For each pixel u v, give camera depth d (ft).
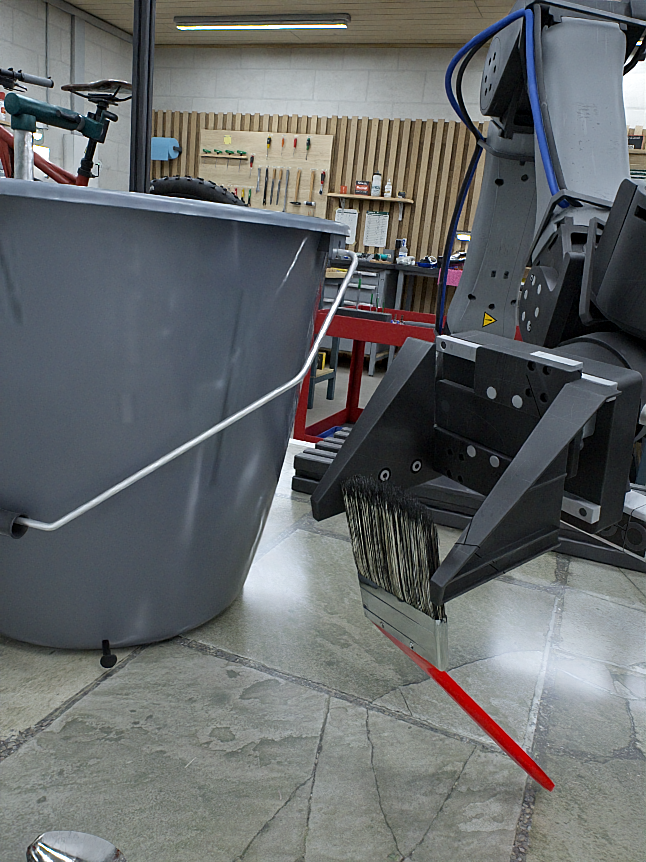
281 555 1.975
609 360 1.097
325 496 1.079
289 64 20.461
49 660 1.400
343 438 2.806
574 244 1.417
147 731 1.230
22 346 1.133
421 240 19.917
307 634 1.588
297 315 1.382
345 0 16.298
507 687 1.467
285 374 1.414
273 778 1.153
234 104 21.342
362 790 1.147
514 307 2.179
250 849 1.014
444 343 1.152
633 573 2.099
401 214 19.916
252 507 1.488
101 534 1.283
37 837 0.958
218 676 1.404
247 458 1.397
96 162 20.250
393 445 1.130
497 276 2.125
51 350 1.136
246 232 1.185
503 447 1.065
